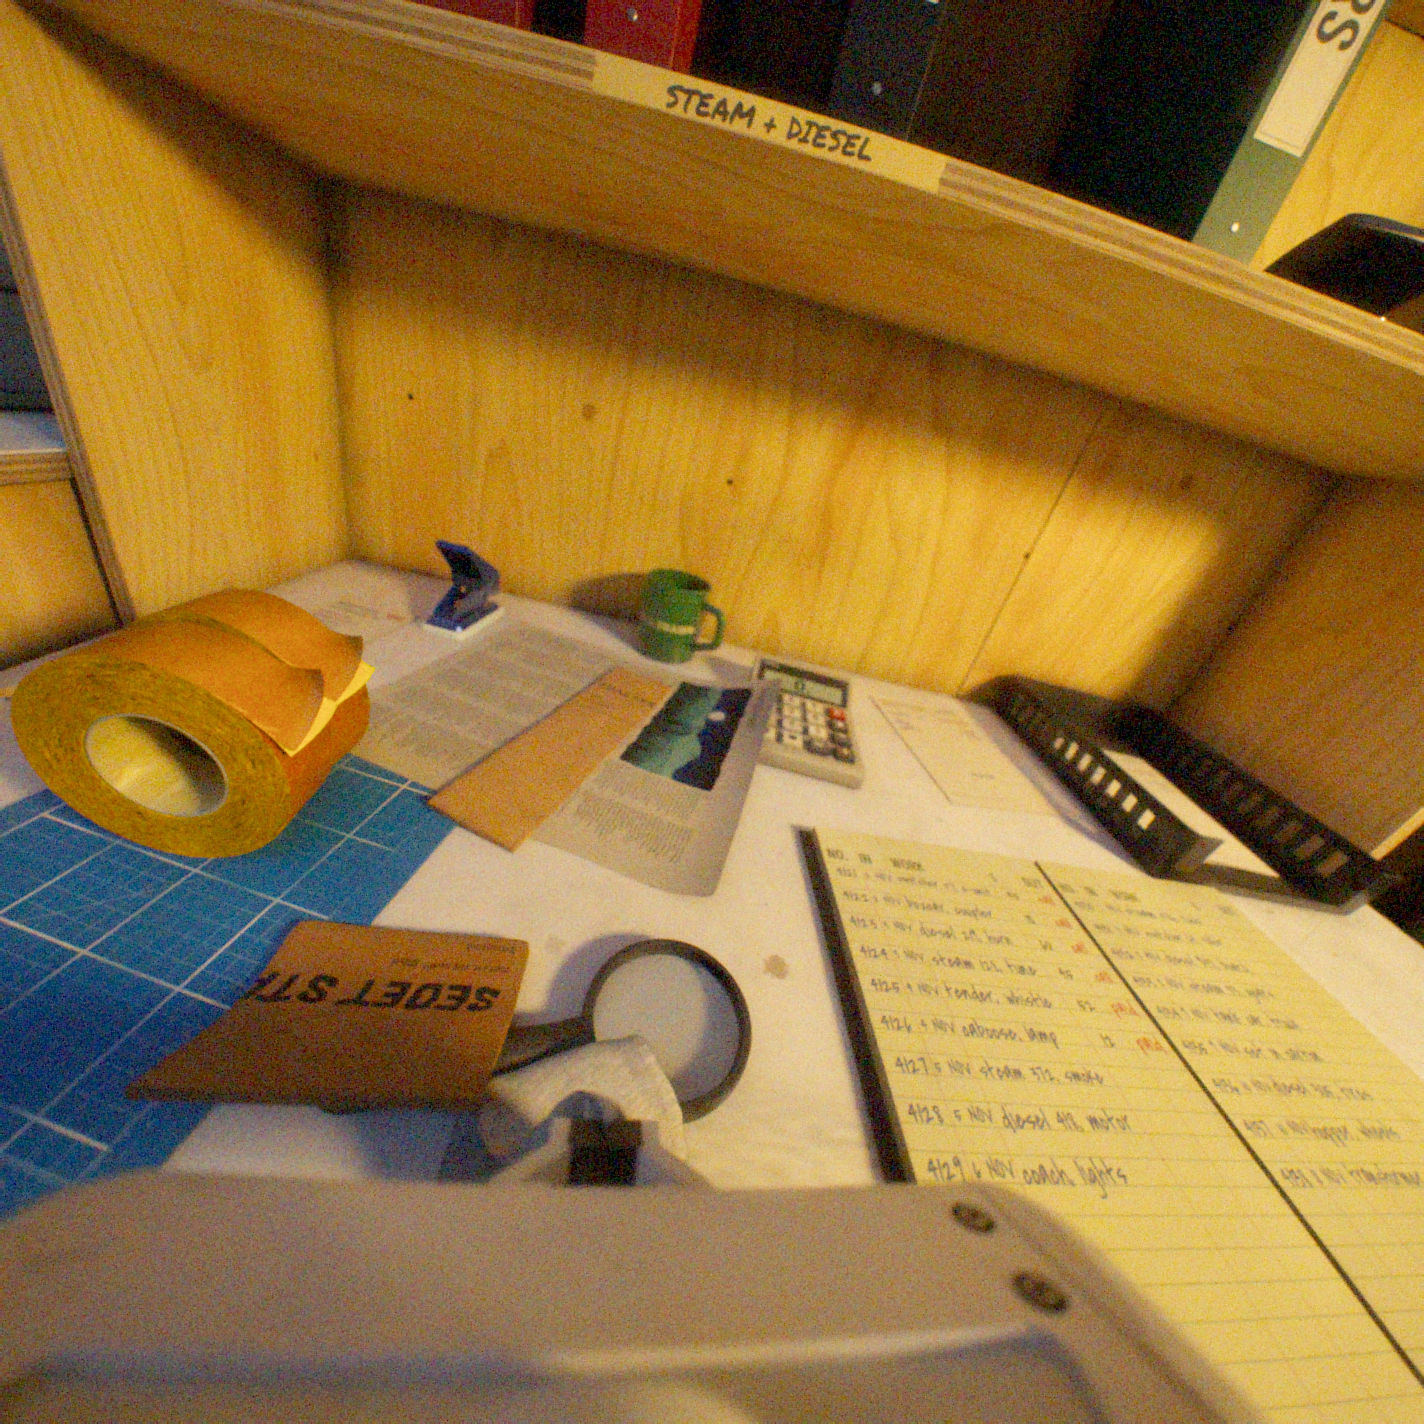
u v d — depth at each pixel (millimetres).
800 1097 229
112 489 368
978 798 499
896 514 621
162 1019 192
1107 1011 294
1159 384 462
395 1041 191
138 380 367
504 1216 87
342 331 546
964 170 261
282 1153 171
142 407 375
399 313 536
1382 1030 342
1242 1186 221
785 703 536
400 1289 71
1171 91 314
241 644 236
